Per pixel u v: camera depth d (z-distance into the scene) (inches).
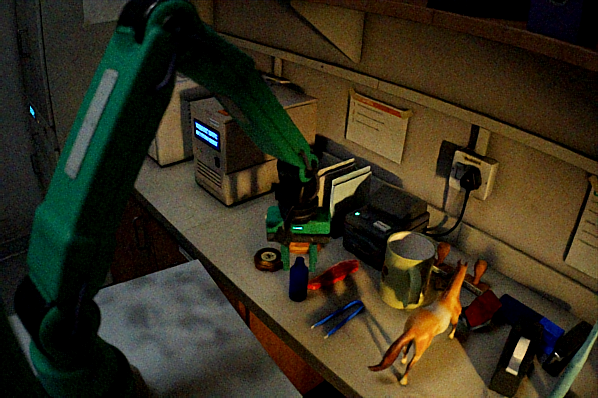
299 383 51.01
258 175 46.95
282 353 45.67
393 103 43.45
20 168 85.28
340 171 43.97
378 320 33.38
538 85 31.87
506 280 37.89
